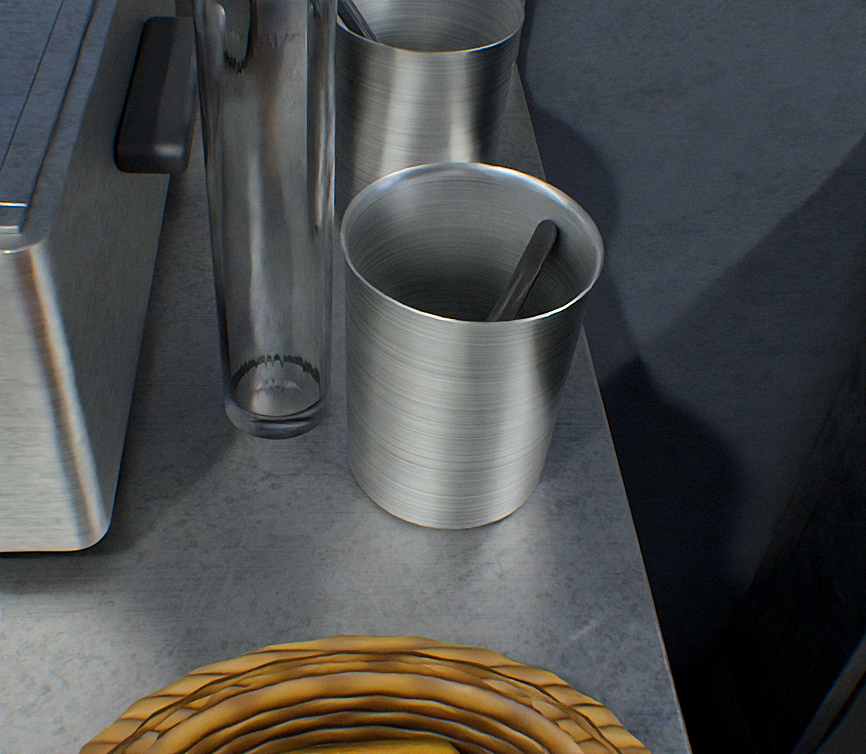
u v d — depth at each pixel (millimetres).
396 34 641
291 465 514
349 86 577
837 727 1339
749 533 1274
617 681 445
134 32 509
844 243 982
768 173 922
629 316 1023
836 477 1105
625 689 443
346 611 459
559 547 492
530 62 834
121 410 478
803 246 980
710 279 999
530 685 387
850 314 1043
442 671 396
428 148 585
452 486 470
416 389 432
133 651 438
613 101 863
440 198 482
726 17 821
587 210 935
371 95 570
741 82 860
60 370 380
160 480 502
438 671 396
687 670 1479
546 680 385
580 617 466
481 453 455
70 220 379
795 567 1198
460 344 409
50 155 377
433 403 434
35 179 363
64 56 420
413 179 470
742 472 1195
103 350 438
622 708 437
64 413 393
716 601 1367
